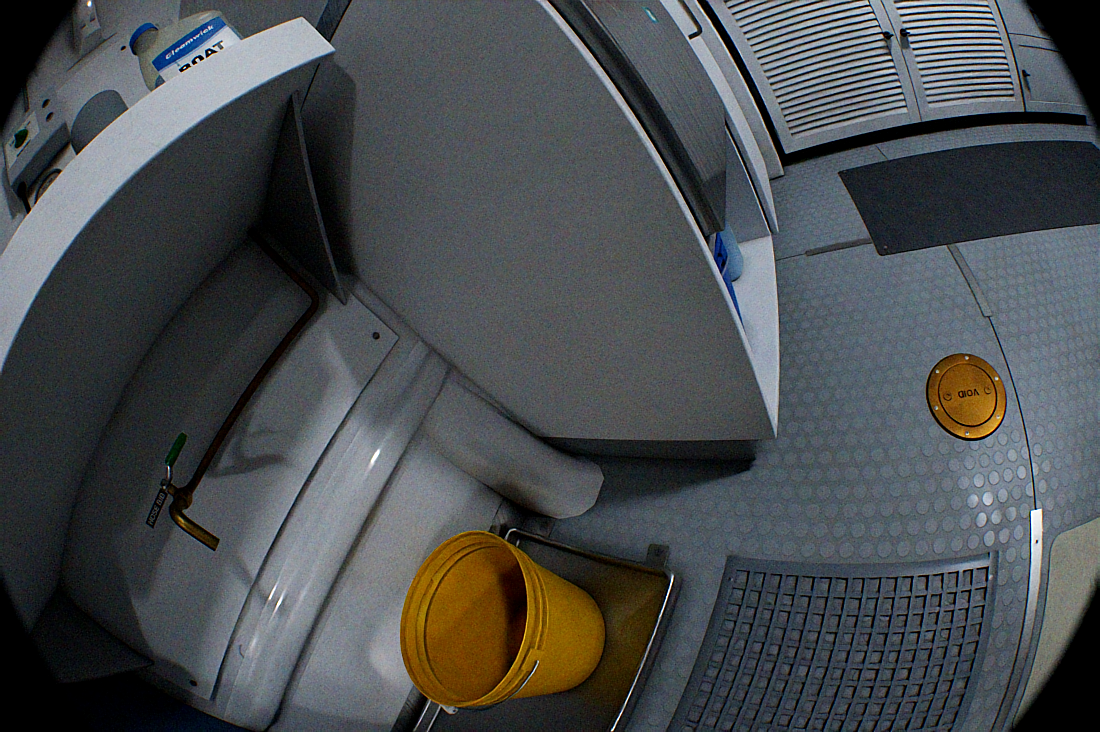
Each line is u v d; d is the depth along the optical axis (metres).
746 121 0.950
